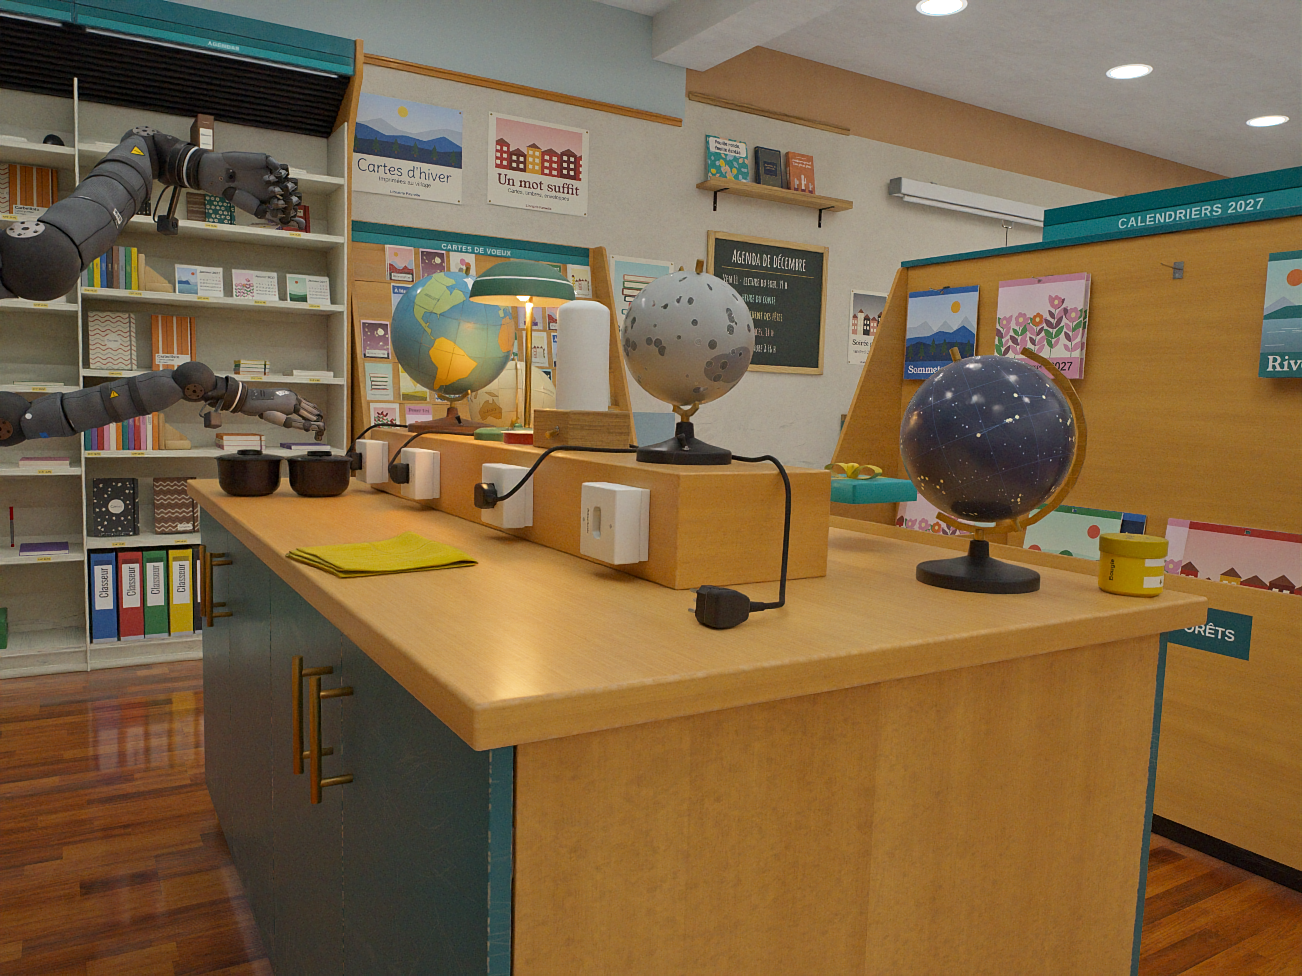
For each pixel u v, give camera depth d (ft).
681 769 2.558
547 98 14.361
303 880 4.193
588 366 4.723
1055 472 3.544
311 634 3.913
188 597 11.577
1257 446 7.862
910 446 3.708
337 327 12.528
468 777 2.396
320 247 12.630
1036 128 20.086
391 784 2.980
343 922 3.591
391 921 3.024
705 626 2.943
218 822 7.334
